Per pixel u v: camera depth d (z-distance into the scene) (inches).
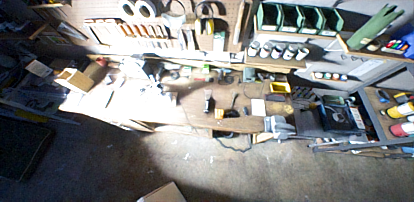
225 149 67.75
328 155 64.62
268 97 40.24
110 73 47.54
